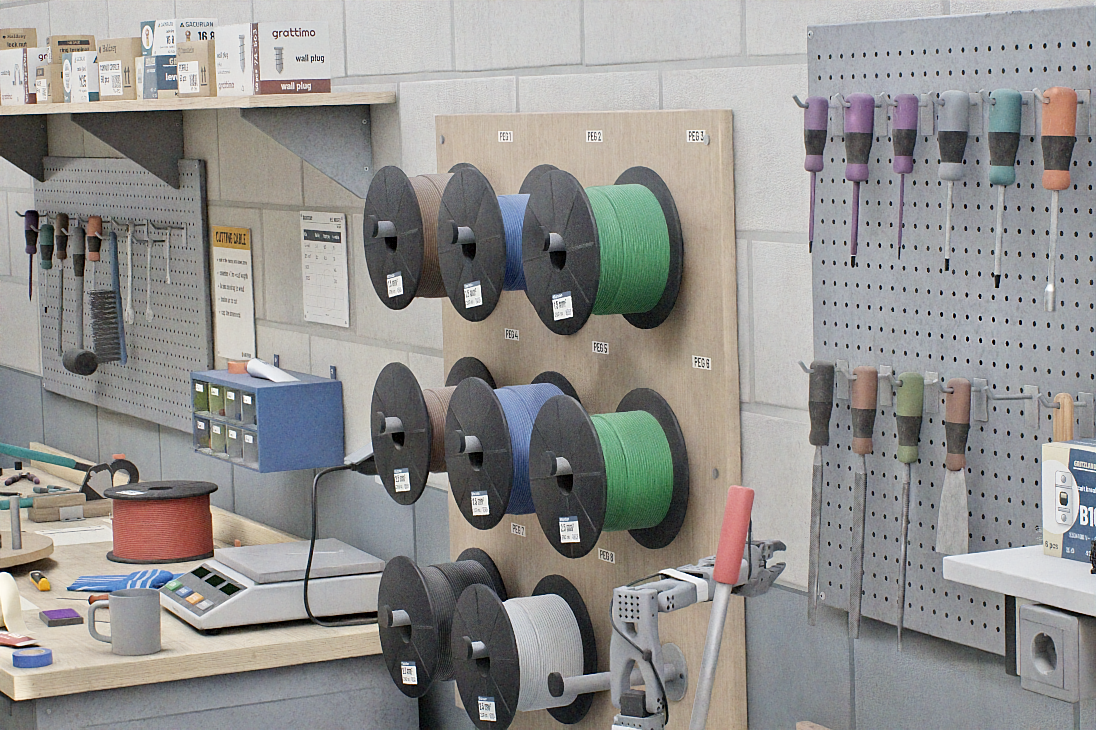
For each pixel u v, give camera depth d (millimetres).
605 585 3866
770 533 3490
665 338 3654
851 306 3252
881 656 3276
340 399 4777
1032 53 2896
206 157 5343
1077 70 2829
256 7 5032
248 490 5265
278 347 5060
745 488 2736
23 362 6664
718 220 3503
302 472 4994
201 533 5176
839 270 3270
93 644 4368
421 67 4377
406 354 4518
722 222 3498
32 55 5681
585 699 3874
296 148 4517
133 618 4259
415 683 4123
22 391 6694
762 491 3502
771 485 3480
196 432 5027
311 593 4463
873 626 3287
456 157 4220
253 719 4362
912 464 3158
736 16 3474
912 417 3082
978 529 3049
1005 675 3049
